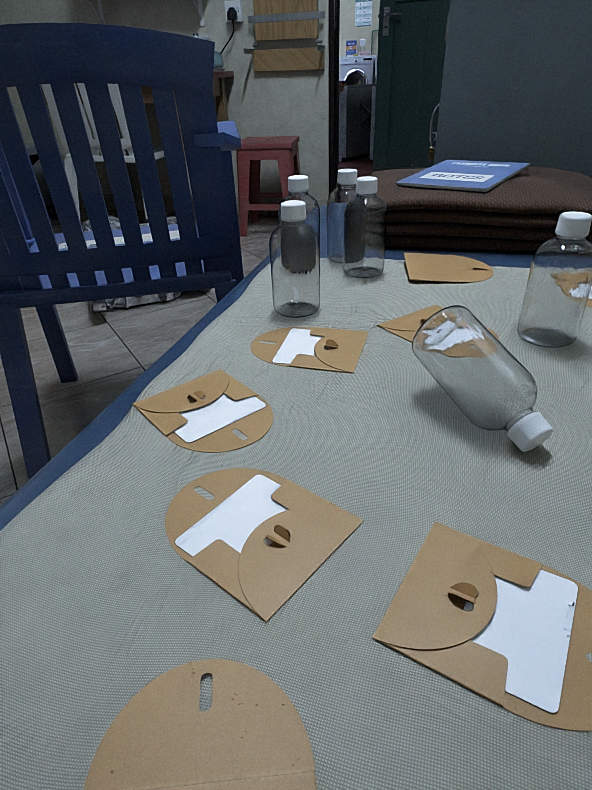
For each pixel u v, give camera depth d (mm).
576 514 362
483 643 284
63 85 768
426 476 400
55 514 379
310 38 2640
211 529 360
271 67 2748
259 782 230
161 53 771
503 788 229
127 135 2424
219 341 610
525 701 258
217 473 410
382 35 3758
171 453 434
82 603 315
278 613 304
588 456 414
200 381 528
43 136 807
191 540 352
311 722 254
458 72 1092
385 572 326
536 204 807
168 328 1844
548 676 268
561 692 262
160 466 421
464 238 866
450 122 1143
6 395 1491
